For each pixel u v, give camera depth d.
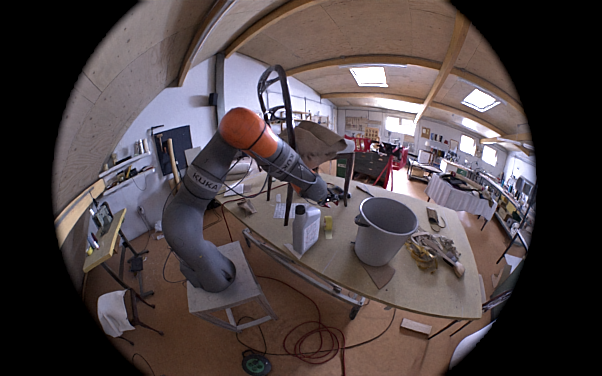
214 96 1.905
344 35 1.291
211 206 2.443
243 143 0.344
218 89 1.980
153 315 0.422
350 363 0.341
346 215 0.870
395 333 0.461
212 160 0.361
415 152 4.546
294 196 1.132
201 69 1.578
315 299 0.969
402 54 1.208
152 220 1.622
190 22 0.311
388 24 0.662
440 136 3.407
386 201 0.588
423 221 0.694
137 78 0.408
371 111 5.226
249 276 0.568
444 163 2.536
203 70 1.619
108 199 0.802
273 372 0.318
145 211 1.492
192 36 0.546
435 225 0.624
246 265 0.629
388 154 1.735
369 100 4.322
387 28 0.757
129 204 1.201
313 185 0.543
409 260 0.466
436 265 0.366
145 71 0.441
